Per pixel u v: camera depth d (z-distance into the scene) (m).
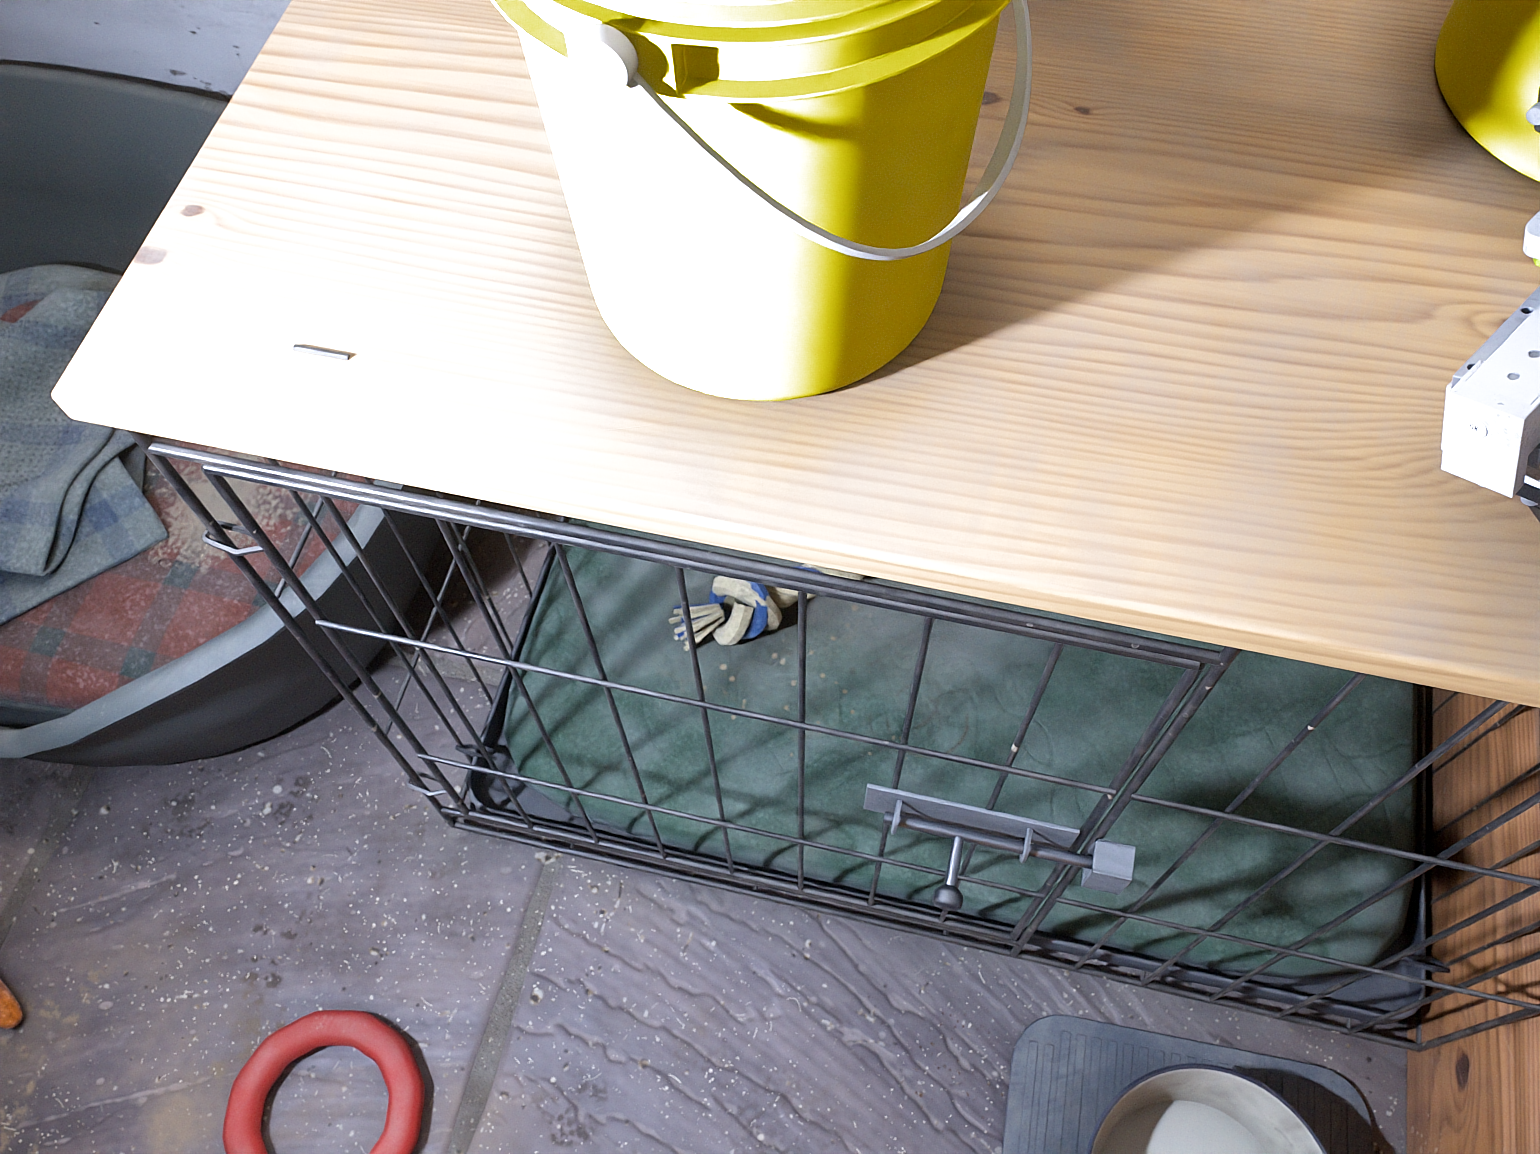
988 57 0.406
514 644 1.097
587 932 1.033
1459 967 0.919
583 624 0.618
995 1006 1.000
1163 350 0.508
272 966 1.026
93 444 1.144
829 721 1.039
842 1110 0.966
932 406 0.498
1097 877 0.704
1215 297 0.520
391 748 0.891
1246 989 0.956
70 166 1.226
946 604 0.514
